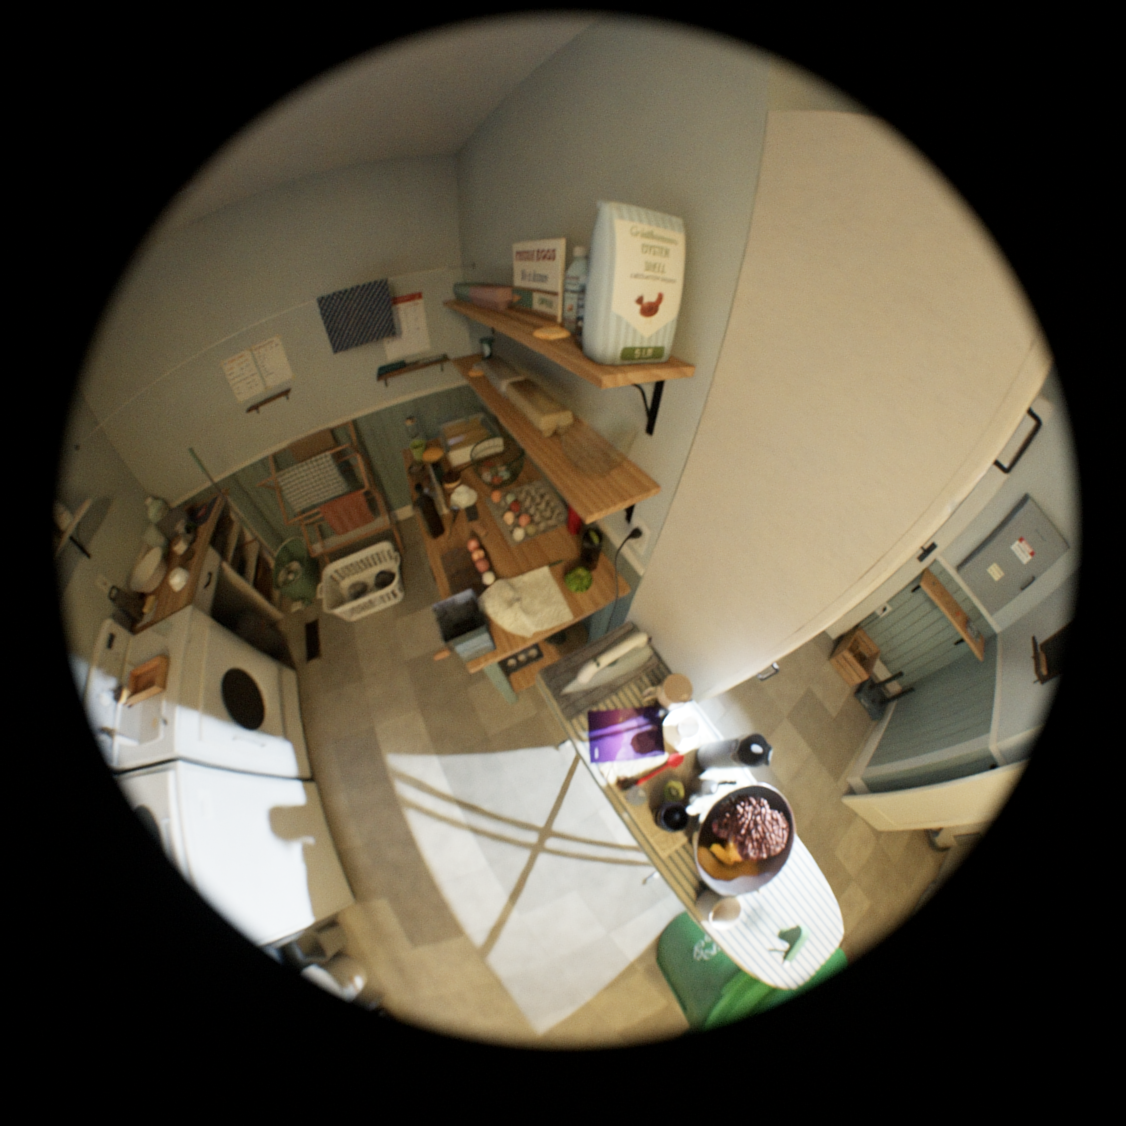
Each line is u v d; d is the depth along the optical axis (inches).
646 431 27.02
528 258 23.92
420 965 18.09
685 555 28.76
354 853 32.35
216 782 17.92
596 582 41.22
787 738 51.44
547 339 21.89
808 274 9.92
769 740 51.80
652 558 34.13
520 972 20.21
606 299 14.62
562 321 24.72
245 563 58.13
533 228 27.42
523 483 54.37
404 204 37.22
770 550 19.61
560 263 20.54
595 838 40.85
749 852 15.76
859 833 31.26
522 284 27.05
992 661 22.79
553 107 13.89
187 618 27.37
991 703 17.54
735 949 10.43
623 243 12.22
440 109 16.73
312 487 54.63
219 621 51.38
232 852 12.45
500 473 53.51
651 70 6.50
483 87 13.52
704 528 25.22
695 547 27.08
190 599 31.04
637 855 38.16
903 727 38.20
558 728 55.96
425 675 61.40
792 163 6.53
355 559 72.41
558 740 54.27
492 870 35.43
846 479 13.00
